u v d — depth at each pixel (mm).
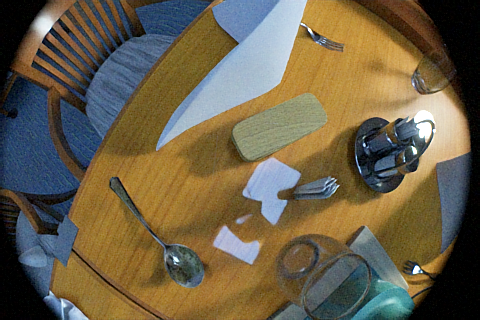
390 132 216
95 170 280
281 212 272
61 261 243
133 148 287
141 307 239
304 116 267
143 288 245
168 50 322
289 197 276
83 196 271
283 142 259
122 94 586
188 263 253
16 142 1055
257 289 249
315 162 286
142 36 643
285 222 269
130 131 292
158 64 316
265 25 159
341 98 307
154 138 290
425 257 248
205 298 246
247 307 243
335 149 290
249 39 168
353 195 276
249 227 268
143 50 621
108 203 270
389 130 218
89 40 1228
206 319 238
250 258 259
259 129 262
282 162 285
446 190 253
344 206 273
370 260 242
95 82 602
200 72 312
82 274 243
